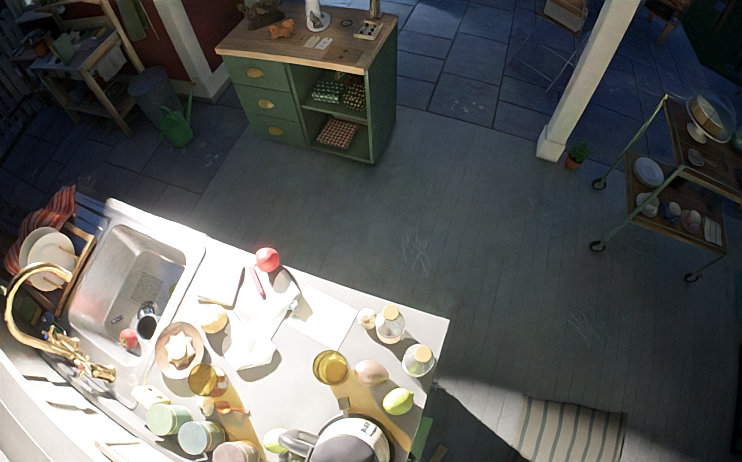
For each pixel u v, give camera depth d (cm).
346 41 151.5
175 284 100.1
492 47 275.4
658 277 181.9
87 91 219.5
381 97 181.5
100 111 217.9
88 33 185.1
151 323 94.0
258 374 79.0
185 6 182.8
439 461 143.2
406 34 281.9
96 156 227.2
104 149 230.1
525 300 178.2
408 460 82.7
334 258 189.6
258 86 174.3
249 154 222.5
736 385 146.4
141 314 91.2
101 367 72.0
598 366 160.6
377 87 169.0
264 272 90.9
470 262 188.3
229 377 78.3
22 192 214.4
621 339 166.4
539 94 249.2
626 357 161.8
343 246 192.8
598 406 151.2
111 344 88.8
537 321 173.1
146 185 212.9
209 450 65.4
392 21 159.4
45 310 83.3
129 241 104.5
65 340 74.3
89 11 182.5
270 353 80.2
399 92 247.2
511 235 195.4
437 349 82.1
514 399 155.5
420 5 306.2
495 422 150.8
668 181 125.1
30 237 75.8
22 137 246.5
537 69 263.4
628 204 158.6
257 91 178.2
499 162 218.6
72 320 83.7
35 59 185.2
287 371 79.5
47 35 200.0
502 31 288.0
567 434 145.9
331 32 155.4
